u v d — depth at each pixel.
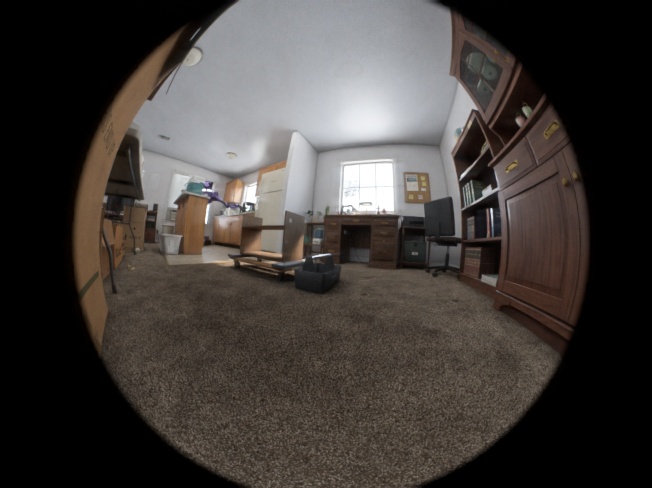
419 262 1.964
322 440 0.088
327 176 3.060
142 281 0.362
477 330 0.328
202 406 0.076
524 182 0.223
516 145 0.199
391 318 0.570
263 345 0.343
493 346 0.201
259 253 1.326
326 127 2.273
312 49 0.699
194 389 0.102
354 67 0.965
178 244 1.360
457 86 0.704
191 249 1.566
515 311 0.263
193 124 1.444
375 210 2.736
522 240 0.280
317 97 1.542
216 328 0.350
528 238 0.238
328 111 1.851
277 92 1.368
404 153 2.440
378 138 2.442
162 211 2.225
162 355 0.122
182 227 1.526
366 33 0.426
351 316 0.611
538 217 0.167
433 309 0.611
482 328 0.326
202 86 0.756
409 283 1.185
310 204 3.083
